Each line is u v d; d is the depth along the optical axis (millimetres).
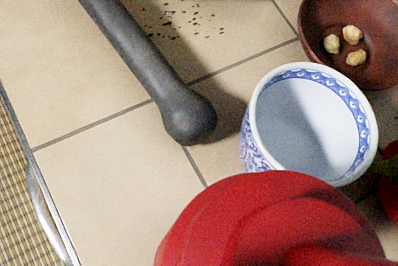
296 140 264
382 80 285
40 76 255
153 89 236
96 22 252
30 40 264
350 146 225
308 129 263
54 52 264
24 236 857
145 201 236
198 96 231
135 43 239
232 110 272
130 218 230
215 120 233
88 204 229
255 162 208
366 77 290
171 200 239
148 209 234
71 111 249
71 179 233
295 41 307
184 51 284
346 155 225
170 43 284
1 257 833
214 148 258
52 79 256
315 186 78
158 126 257
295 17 317
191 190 244
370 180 270
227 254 65
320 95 237
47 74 256
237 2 311
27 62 257
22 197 888
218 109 270
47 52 263
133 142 249
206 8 303
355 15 313
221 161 255
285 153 259
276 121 266
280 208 65
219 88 277
